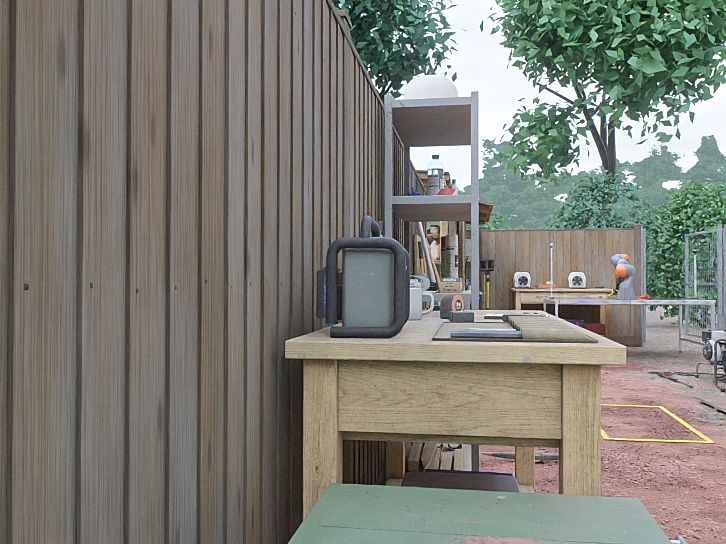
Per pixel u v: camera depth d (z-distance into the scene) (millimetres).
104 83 746
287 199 1496
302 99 1632
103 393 743
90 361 715
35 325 626
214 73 1068
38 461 631
